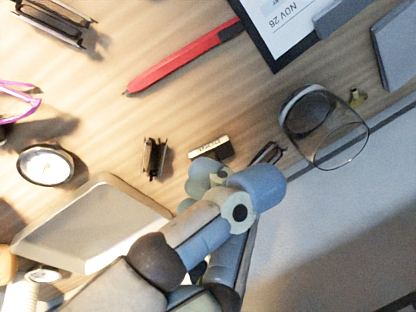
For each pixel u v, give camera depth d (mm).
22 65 221
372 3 265
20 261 423
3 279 341
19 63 219
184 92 287
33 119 260
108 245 448
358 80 339
